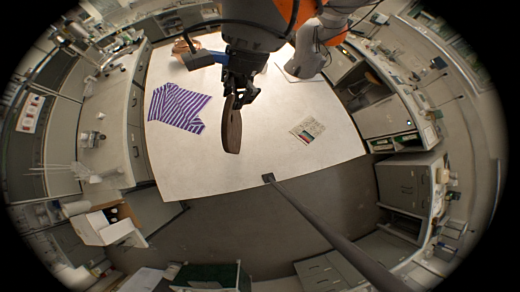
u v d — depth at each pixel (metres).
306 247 1.317
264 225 1.383
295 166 0.632
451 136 0.557
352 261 0.053
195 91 0.693
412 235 0.725
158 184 0.613
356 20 0.622
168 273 0.905
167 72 0.725
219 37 0.795
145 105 0.683
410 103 0.686
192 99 0.681
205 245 1.322
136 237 0.524
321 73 1.706
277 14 0.066
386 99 0.910
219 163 0.633
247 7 0.059
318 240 1.334
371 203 1.407
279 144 0.647
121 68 0.674
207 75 0.713
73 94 0.547
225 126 0.253
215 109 0.674
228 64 0.162
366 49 0.789
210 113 0.671
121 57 0.762
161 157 0.635
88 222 0.299
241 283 0.847
